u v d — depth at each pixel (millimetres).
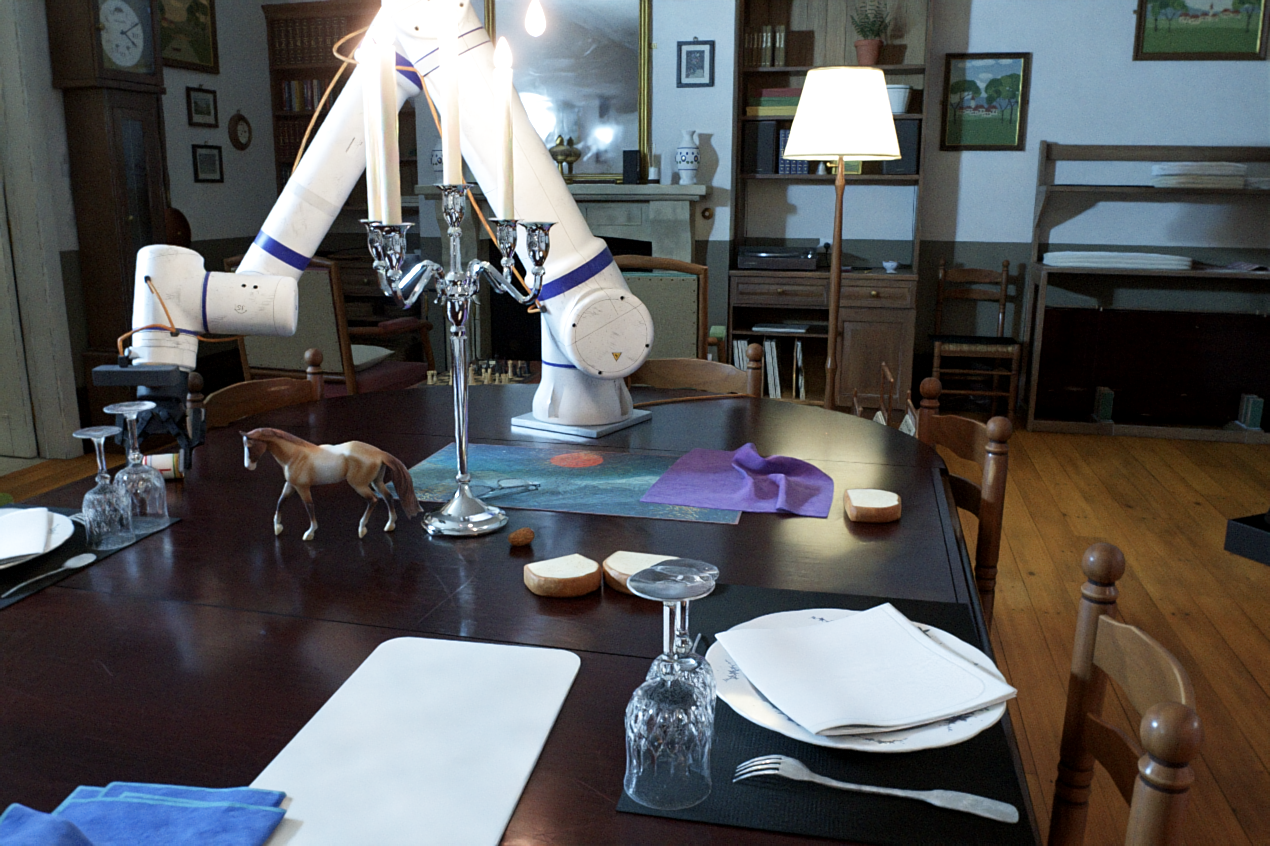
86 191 4427
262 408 2110
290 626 1034
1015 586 3095
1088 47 5044
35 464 4453
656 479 1569
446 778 759
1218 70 4921
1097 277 5286
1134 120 5069
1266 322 4909
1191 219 5109
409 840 684
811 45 5357
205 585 1141
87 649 976
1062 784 1021
